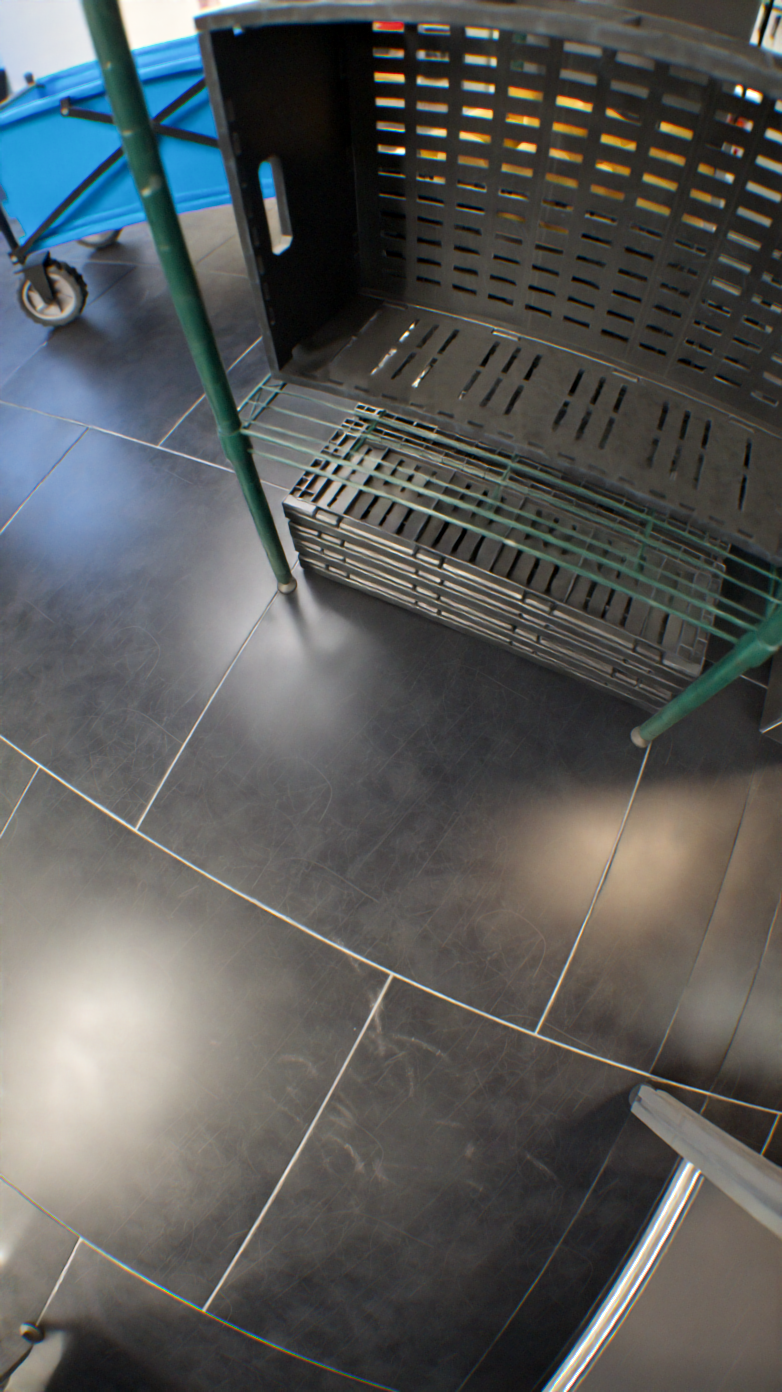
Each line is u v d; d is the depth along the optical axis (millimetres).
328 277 568
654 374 579
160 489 967
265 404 579
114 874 716
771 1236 338
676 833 726
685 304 485
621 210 428
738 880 697
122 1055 620
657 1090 576
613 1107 590
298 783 765
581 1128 581
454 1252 517
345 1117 596
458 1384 422
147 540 924
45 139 781
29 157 806
